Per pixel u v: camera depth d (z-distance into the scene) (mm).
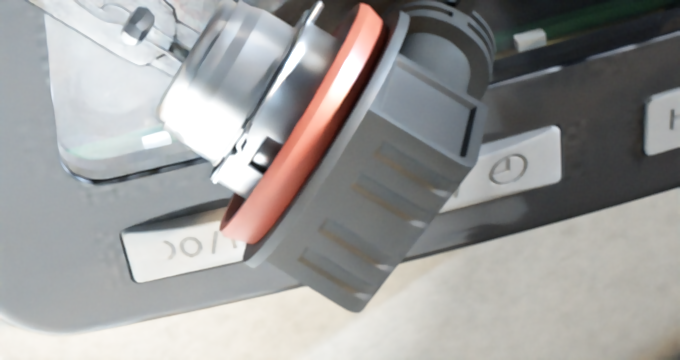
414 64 183
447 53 191
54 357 272
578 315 282
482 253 270
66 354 272
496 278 274
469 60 194
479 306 277
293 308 272
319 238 179
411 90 179
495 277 274
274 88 175
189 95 178
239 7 182
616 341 286
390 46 173
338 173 175
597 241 272
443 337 281
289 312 273
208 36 179
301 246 180
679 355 290
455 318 278
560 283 277
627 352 288
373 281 179
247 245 190
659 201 269
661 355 290
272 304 271
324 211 177
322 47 179
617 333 285
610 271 276
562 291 278
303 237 179
